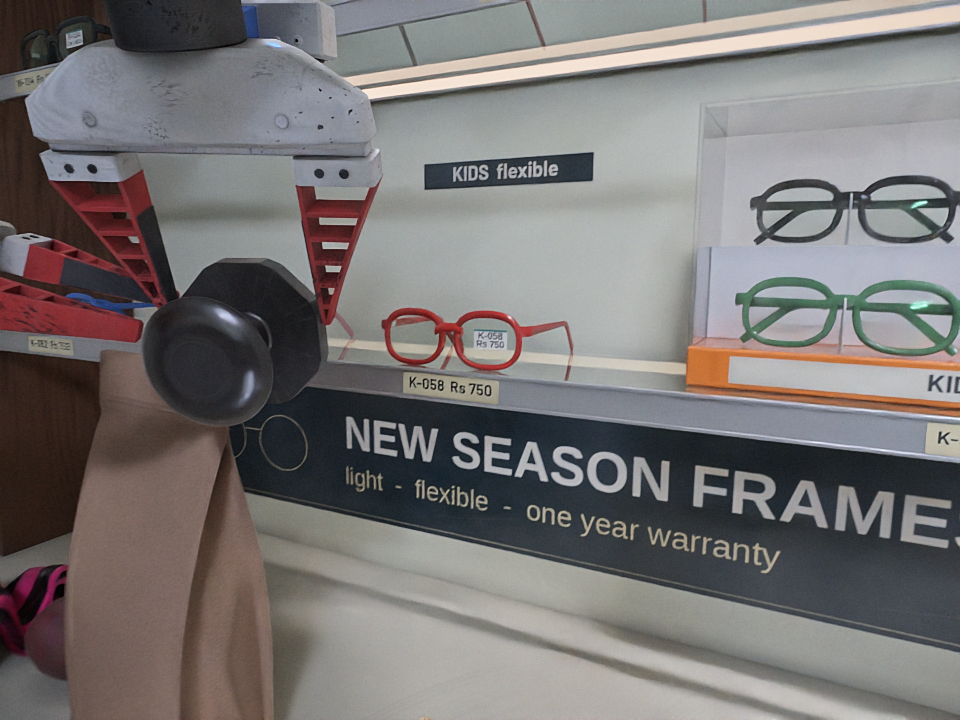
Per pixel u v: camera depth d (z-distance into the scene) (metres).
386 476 0.699
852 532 0.500
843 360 0.355
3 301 0.260
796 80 0.478
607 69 0.532
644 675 0.530
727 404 0.363
